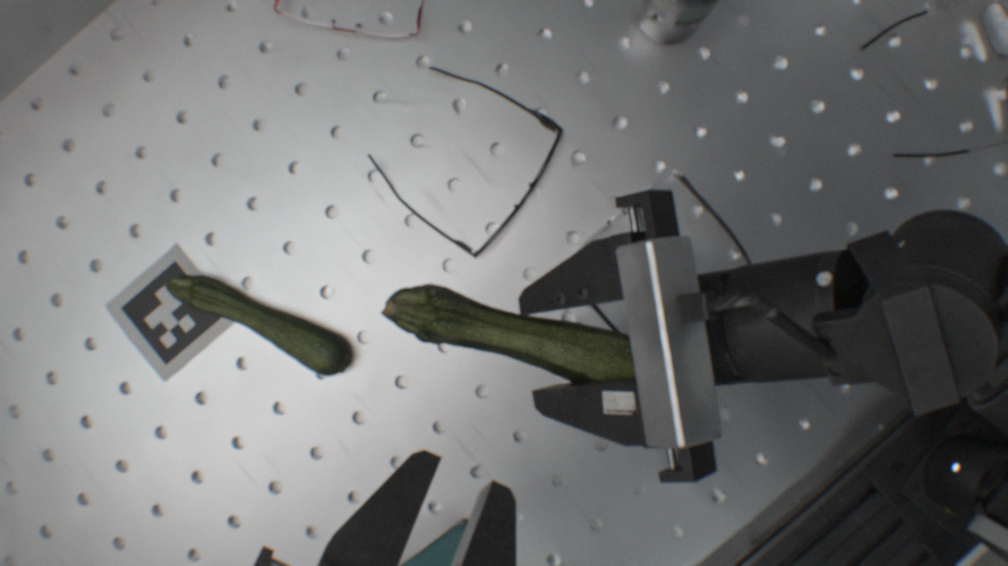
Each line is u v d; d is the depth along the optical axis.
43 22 0.767
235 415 0.810
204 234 0.816
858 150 0.822
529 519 0.805
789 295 0.396
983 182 0.815
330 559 0.409
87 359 0.812
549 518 0.805
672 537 0.804
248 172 0.818
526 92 0.820
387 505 0.429
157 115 0.821
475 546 0.431
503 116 0.819
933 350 0.347
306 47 0.823
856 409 0.808
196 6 0.825
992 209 0.814
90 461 0.809
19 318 0.814
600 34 0.822
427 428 0.809
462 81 0.821
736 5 0.823
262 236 0.816
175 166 0.819
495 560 0.431
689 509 0.805
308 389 0.811
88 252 0.816
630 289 0.396
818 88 0.819
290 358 0.812
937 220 0.383
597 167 0.817
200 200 0.818
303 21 0.798
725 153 0.817
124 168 0.819
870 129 0.818
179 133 0.820
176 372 0.811
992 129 0.817
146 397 0.811
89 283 0.815
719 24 0.822
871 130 0.818
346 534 0.417
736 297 0.352
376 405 0.810
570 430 0.808
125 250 0.816
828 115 0.818
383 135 0.819
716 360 0.403
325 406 0.810
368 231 0.816
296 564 0.805
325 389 0.811
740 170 0.817
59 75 0.823
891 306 0.343
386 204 0.817
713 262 0.814
